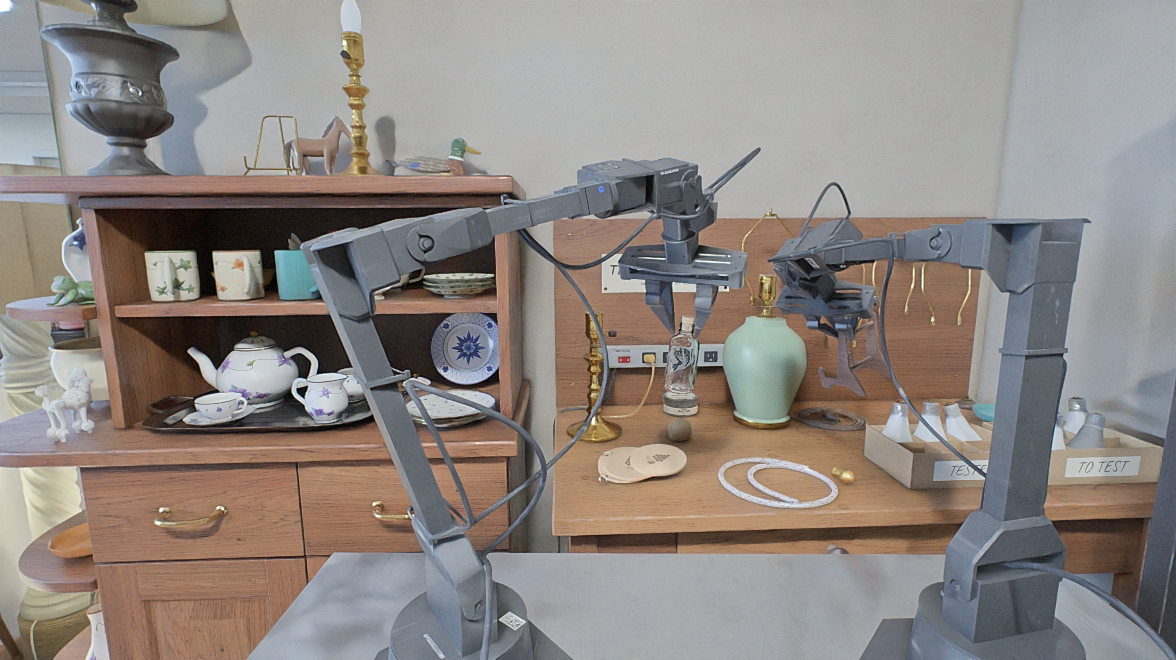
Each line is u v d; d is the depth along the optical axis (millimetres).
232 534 971
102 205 950
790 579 696
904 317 1362
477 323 1272
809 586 682
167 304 1006
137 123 1009
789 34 1265
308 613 639
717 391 1368
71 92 982
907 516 849
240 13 1202
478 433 984
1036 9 1235
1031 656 462
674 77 1267
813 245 720
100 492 948
